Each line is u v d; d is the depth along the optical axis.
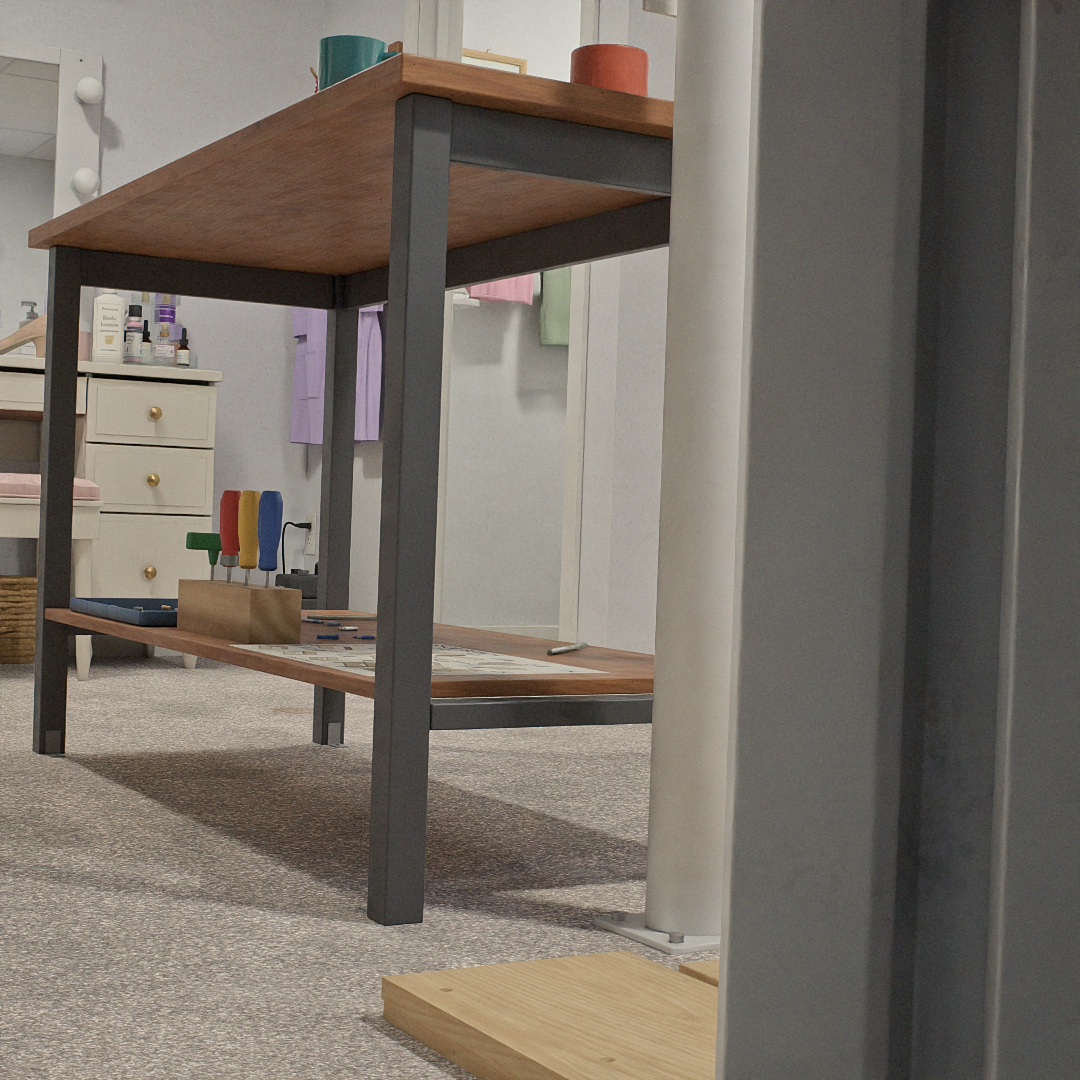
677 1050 1.264
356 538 4.830
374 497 4.739
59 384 2.893
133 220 2.616
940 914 0.151
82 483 4.113
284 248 2.846
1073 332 0.139
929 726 0.152
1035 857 0.140
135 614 2.529
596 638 3.776
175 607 2.908
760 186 0.154
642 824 2.430
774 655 0.152
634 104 1.863
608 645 3.744
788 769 0.152
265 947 1.666
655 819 1.767
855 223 0.149
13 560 4.715
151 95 4.874
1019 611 0.141
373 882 1.794
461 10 4.644
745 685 0.154
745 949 0.154
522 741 3.301
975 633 0.150
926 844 0.152
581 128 1.879
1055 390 0.140
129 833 2.222
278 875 2.000
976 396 0.150
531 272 2.594
